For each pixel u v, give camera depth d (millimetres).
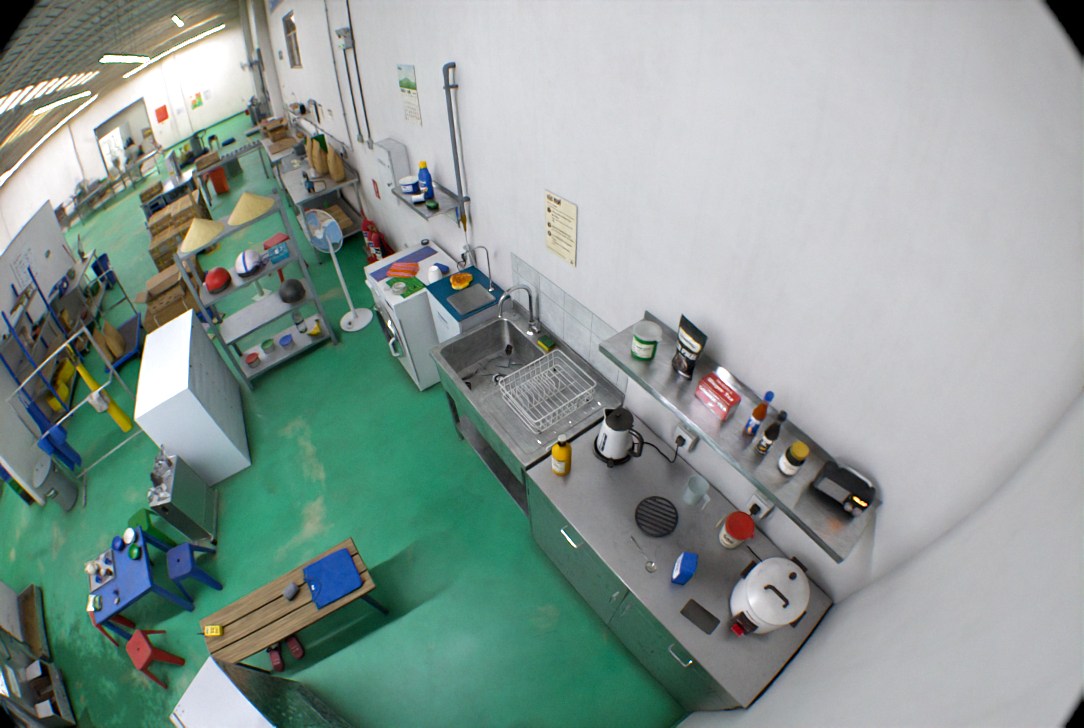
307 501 2684
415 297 2758
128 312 4443
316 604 1816
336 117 4118
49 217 3474
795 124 823
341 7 2586
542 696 1907
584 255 1816
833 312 995
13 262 2365
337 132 4354
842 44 598
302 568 1949
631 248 1559
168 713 1487
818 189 868
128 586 1675
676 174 1218
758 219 1064
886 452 998
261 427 3103
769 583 1275
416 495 2735
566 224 1801
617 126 1298
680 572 1419
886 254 791
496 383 2500
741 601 1321
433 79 2069
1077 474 303
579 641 2110
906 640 638
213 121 14471
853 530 1052
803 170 875
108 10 3102
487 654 2068
